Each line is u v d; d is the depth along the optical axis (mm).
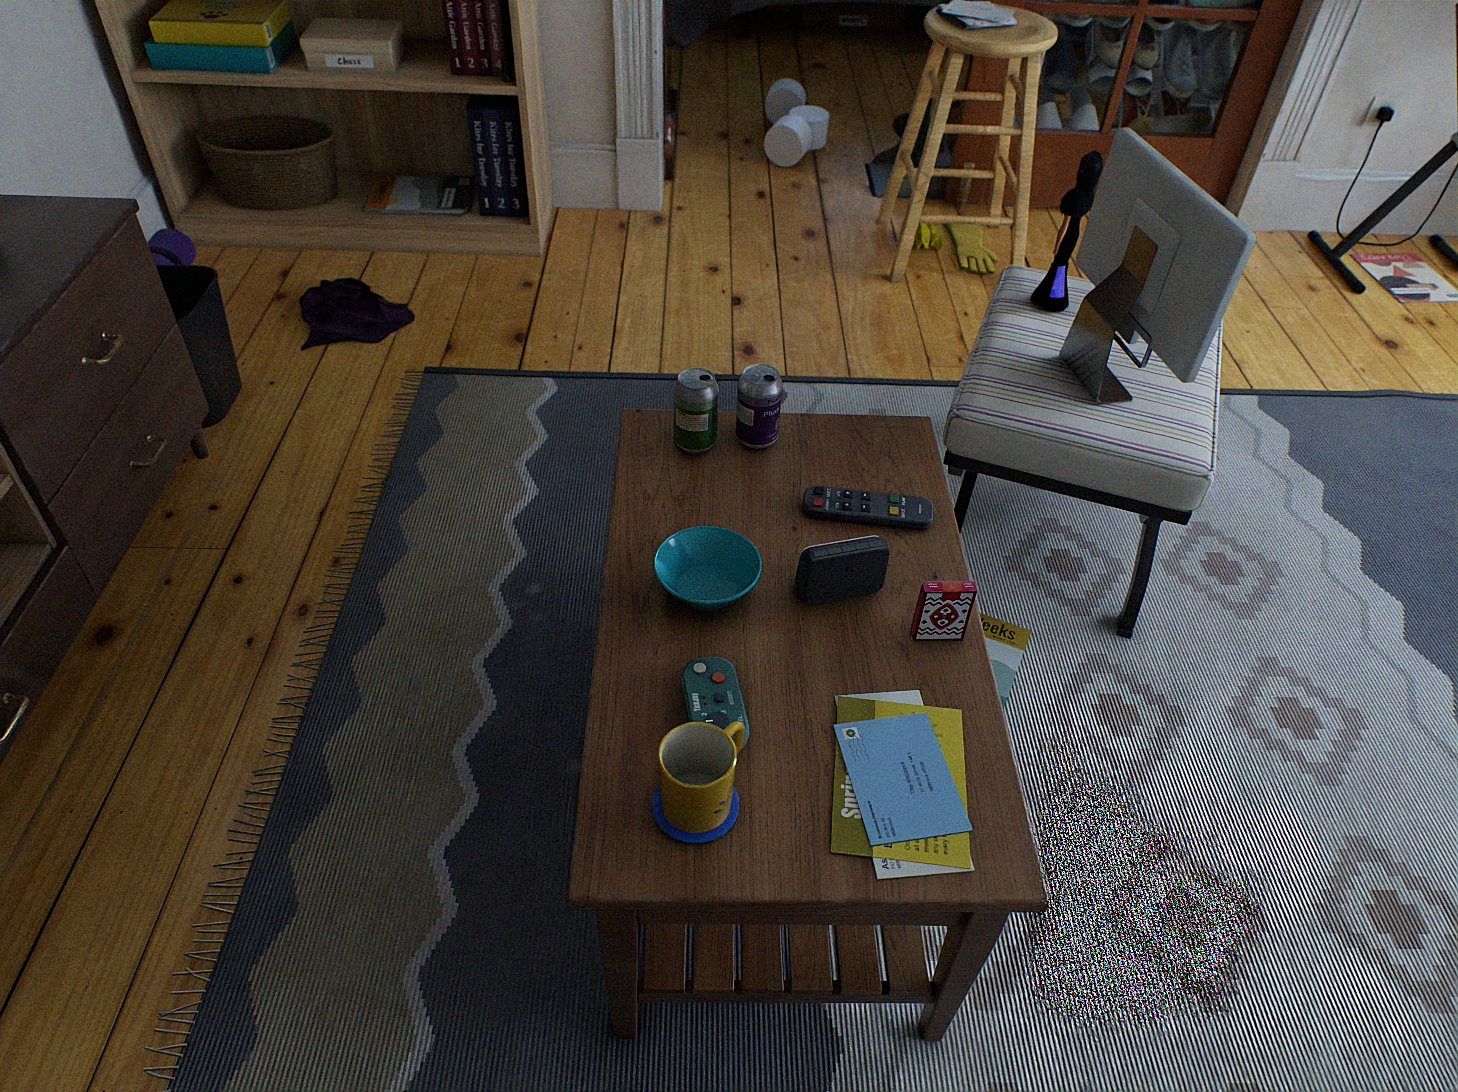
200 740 1705
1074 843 1625
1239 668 1900
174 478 2169
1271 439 2409
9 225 1779
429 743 1711
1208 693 1854
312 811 1612
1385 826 1669
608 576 1391
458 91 2590
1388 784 1729
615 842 1106
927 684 1279
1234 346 2704
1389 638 1969
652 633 1321
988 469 1811
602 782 1159
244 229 2833
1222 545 2139
